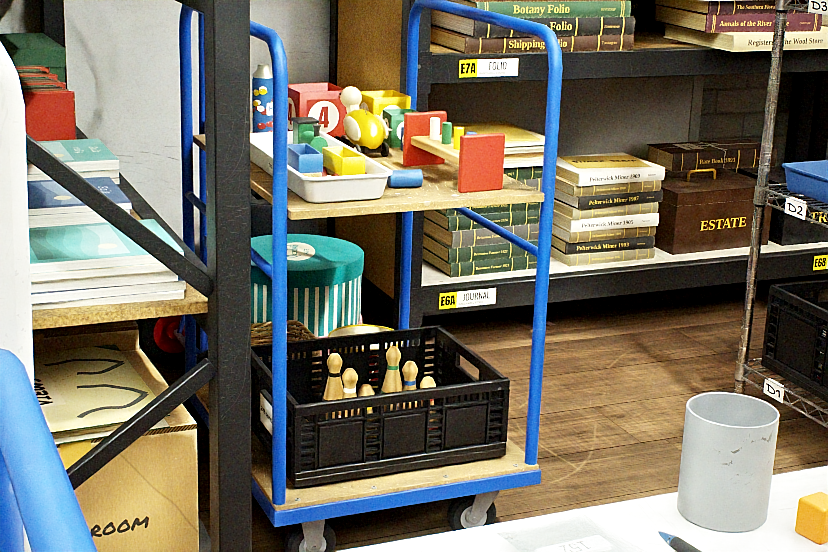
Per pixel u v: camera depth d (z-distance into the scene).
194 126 3.856
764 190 3.098
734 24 3.716
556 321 3.996
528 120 4.280
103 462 2.067
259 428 2.675
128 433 2.070
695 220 4.002
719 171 4.262
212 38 1.935
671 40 3.884
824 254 4.103
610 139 4.422
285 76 2.205
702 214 4.007
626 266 3.868
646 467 3.030
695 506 1.169
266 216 3.622
